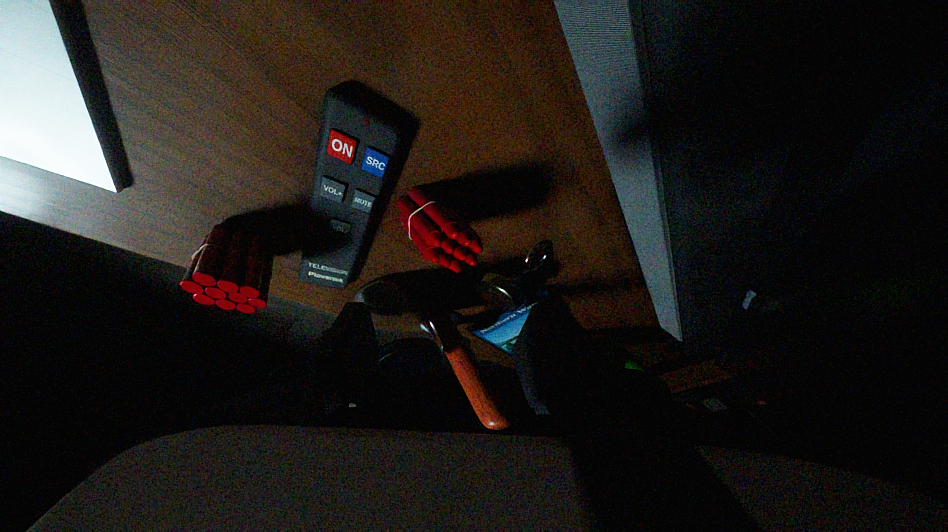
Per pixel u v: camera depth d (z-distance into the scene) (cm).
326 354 6.3
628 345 68.4
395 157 19.1
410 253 27.4
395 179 20.5
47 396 124.5
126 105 14.4
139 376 123.1
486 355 57.0
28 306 77.6
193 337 104.3
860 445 34.2
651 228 21.0
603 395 5.1
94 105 14.0
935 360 16.0
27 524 250.8
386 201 21.9
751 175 16.1
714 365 93.8
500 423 24.5
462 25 14.0
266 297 19.7
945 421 19.4
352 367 7.3
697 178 15.6
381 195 21.4
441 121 17.6
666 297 32.4
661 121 12.7
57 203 17.9
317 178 18.2
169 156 16.7
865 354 20.1
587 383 6.1
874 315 16.7
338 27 13.3
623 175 17.9
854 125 10.4
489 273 29.5
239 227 21.7
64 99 13.2
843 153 11.3
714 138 13.5
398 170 19.9
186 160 17.1
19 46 11.6
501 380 238.7
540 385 7.4
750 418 181.8
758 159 15.1
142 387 132.9
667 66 10.6
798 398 37.4
